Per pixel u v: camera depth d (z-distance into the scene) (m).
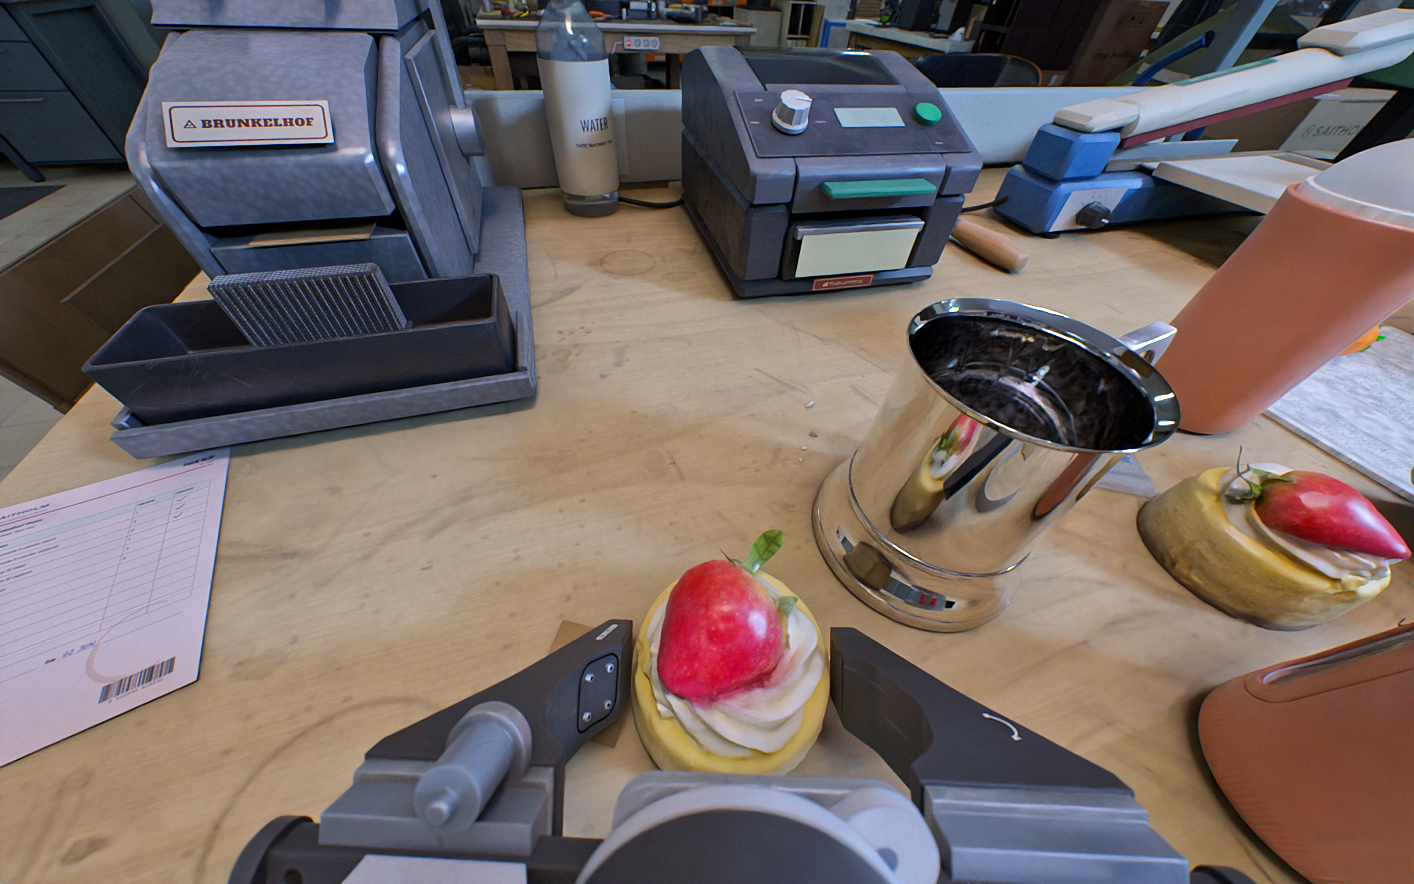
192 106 0.223
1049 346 0.190
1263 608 0.212
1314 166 0.559
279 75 0.245
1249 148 1.132
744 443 0.290
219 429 0.246
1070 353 0.185
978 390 0.220
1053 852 0.079
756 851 0.058
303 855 0.082
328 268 0.245
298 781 0.164
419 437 0.281
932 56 1.964
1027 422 0.211
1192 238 0.568
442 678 0.189
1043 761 0.098
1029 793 0.089
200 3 0.269
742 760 0.142
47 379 0.653
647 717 0.152
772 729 0.142
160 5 0.264
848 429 0.303
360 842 0.083
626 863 0.061
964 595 0.200
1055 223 0.528
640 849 0.062
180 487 0.247
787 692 0.149
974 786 0.091
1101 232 0.568
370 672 0.189
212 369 0.232
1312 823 0.145
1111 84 2.458
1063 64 3.109
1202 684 0.200
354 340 0.243
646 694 0.155
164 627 0.197
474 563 0.225
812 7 4.878
